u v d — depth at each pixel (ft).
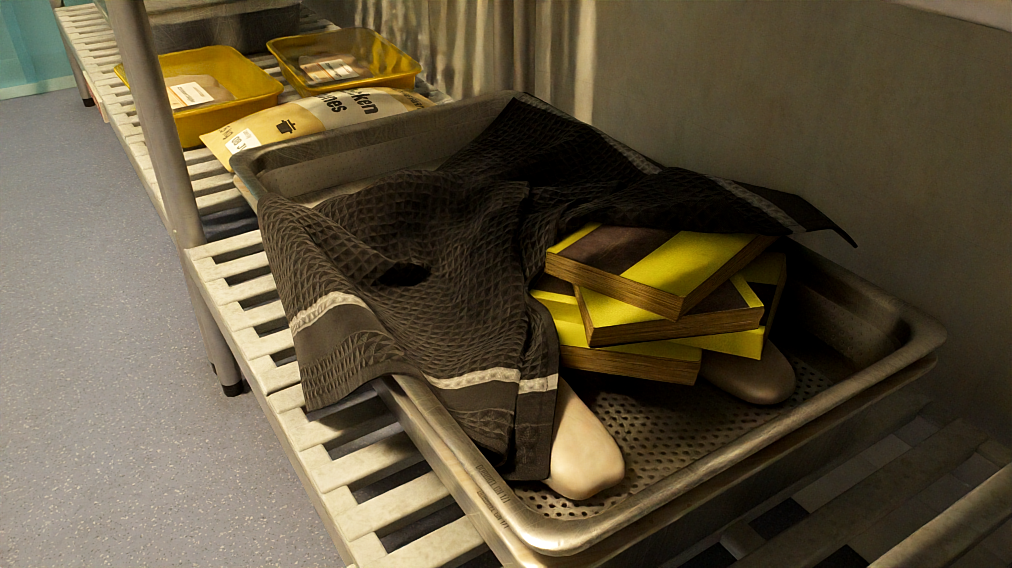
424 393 1.461
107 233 4.164
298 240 1.900
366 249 2.055
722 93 2.487
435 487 1.774
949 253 1.994
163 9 3.958
